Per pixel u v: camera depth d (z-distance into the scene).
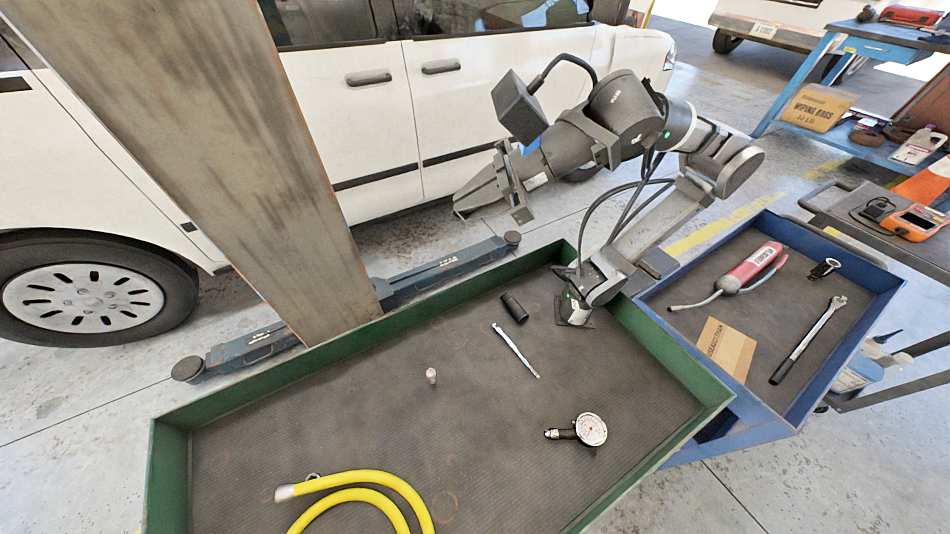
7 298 1.154
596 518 0.406
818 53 2.663
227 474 0.491
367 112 1.330
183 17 0.456
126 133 0.508
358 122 1.338
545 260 0.795
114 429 1.297
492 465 0.510
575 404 0.577
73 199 1.042
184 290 1.471
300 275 0.883
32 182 0.968
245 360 1.401
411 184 1.718
